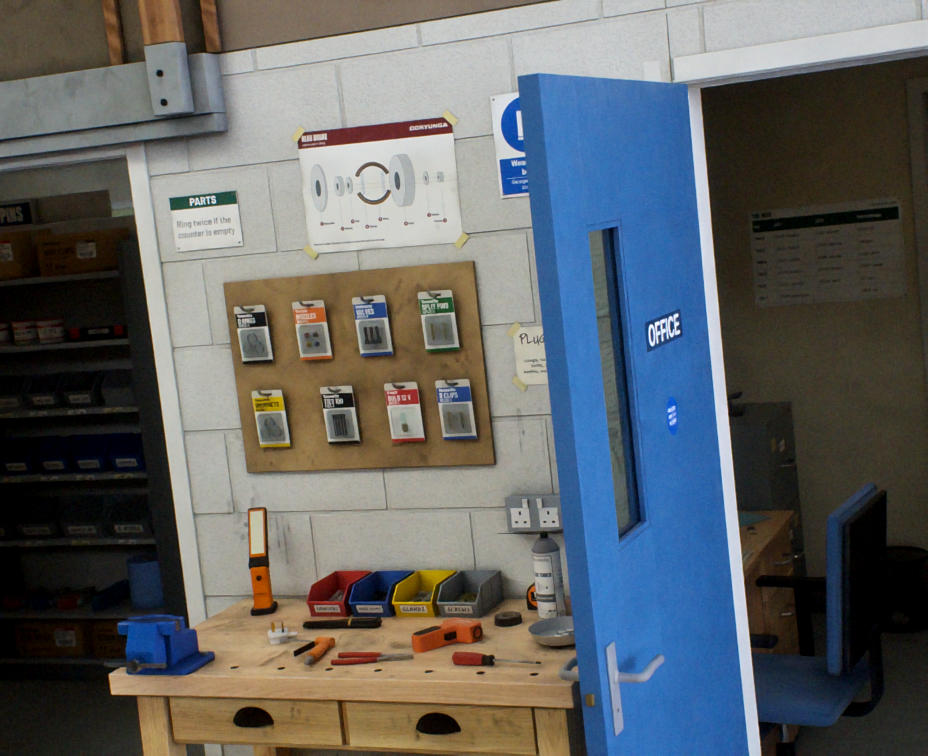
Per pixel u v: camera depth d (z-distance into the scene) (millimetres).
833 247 6188
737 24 3341
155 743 3547
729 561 3495
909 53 3266
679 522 3152
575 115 2697
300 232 3831
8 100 4020
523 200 3590
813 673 4301
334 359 3836
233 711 3465
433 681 3192
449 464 3756
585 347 2685
